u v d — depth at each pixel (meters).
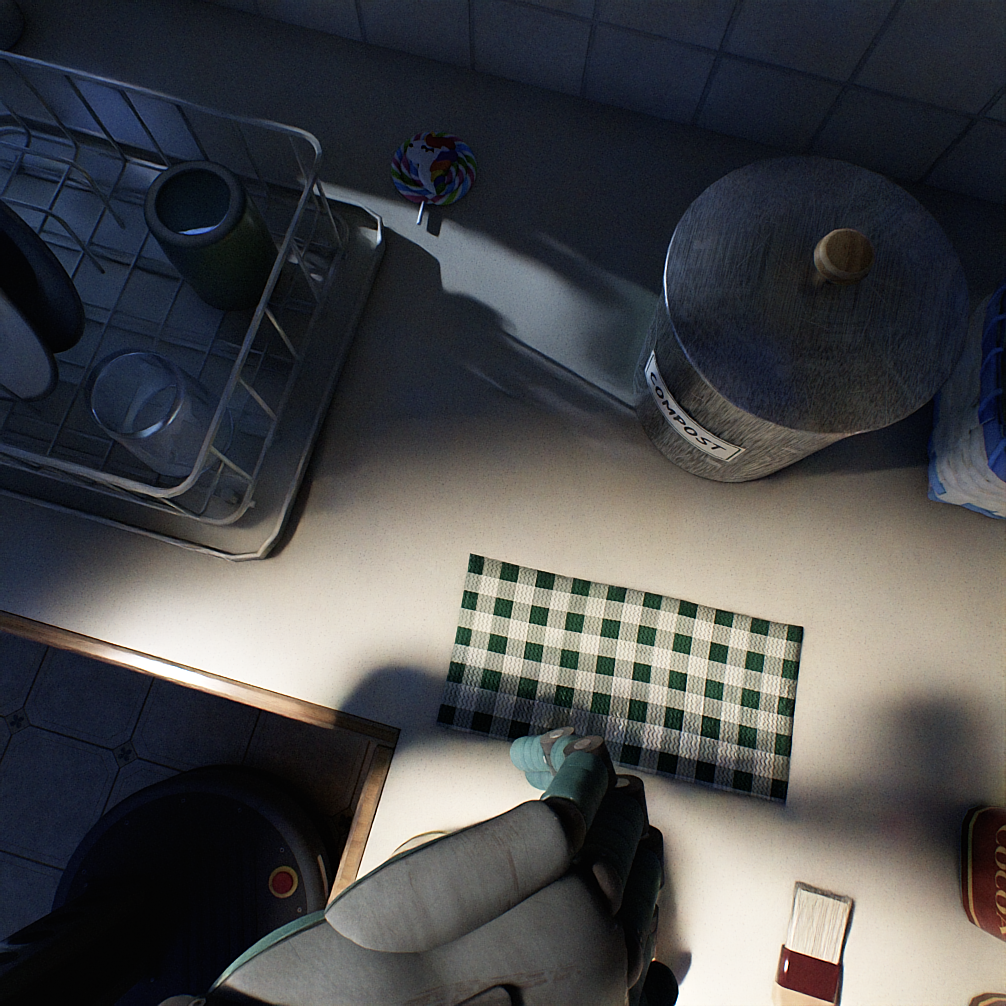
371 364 0.641
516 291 0.659
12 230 0.496
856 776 0.573
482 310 0.654
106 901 1.078
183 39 0.712
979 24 0.537
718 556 0.609
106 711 1.441
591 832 0.210
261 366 0.611
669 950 0.542
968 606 0.604
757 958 0.542
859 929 0.548
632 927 0.202
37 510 0.606
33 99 0.693
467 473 0.620
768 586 0.604
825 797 0.569
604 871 0.193
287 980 0.149
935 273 0.455
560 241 0.671
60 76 0.699
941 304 0.452
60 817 1.396
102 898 1.099
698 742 0.573
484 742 0.572
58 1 0.719
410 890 0.166
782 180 0.469
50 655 1.463
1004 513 0.586
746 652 0.588
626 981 0.189
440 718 0.573
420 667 0.584
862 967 0.543
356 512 0.611
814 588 0.605
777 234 0.450
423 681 0.582
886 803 0.569
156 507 0.579
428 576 0.600
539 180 0.685
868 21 0.557
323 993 0.148
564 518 0.614
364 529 0.608
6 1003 0.816
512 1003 0.164
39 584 0.592
